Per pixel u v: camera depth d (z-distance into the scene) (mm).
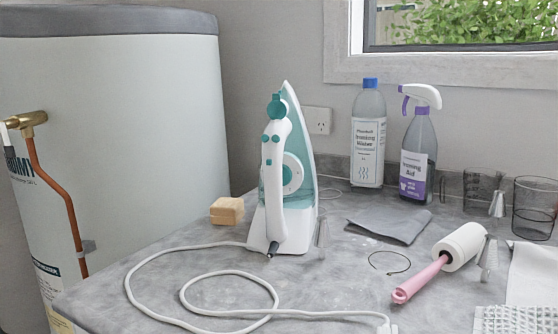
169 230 827
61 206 753
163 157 782
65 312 527
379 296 525
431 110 856
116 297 540
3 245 1049
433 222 739
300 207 694
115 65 692
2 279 1062
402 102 887
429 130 806
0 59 681
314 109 991
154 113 750
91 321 498
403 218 737
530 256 573
